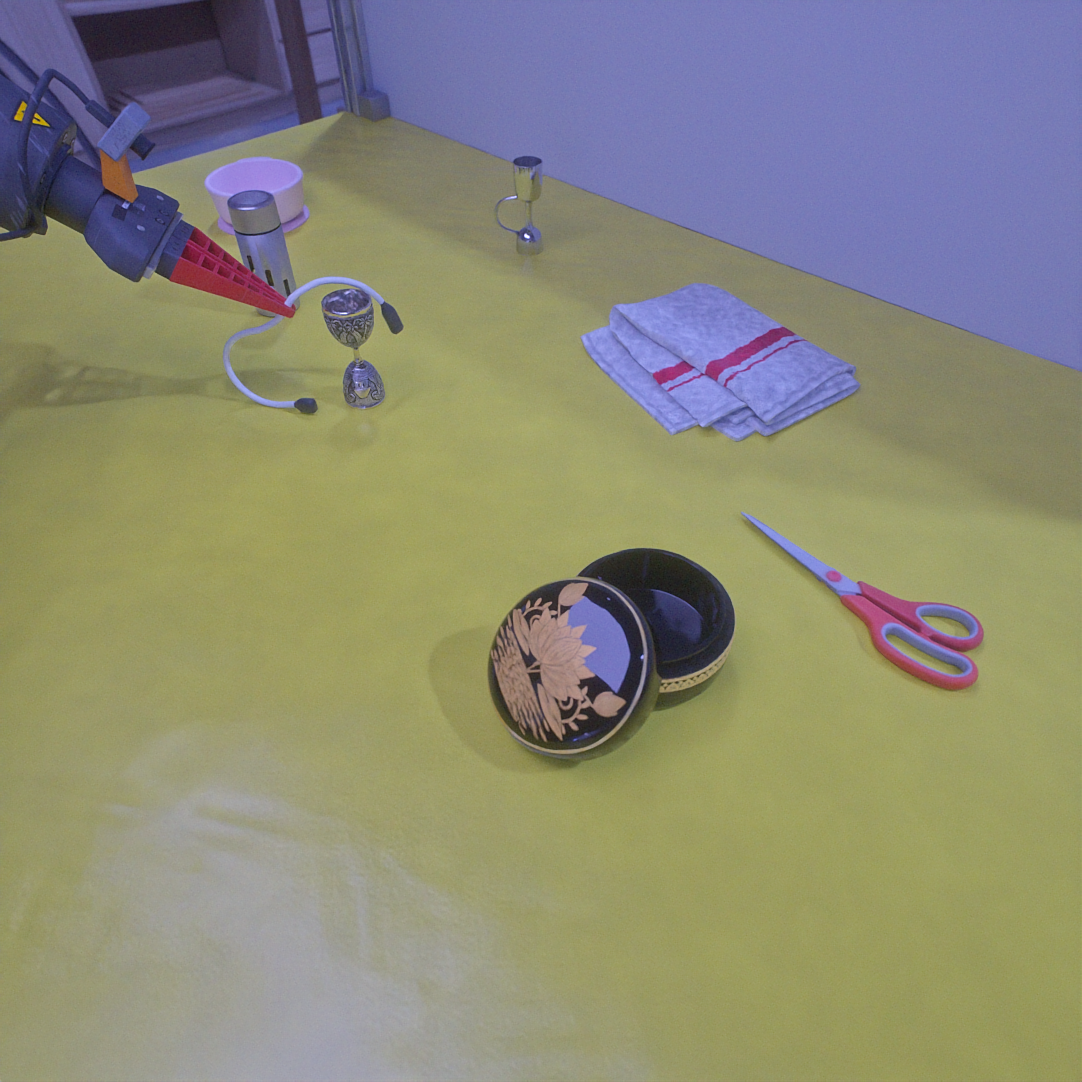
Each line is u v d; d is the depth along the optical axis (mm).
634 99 1067
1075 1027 439
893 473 745
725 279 1007
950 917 472
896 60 833
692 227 1101
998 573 657
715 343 845
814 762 541
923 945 462
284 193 1085
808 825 510
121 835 512
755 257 1046
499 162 1281
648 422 805
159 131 3549
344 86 1419
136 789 534
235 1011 443
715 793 526
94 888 490
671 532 694
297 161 1292
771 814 515
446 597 646
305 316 956
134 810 524
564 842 504
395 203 1177
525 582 656
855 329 920
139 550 687
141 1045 434
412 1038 432
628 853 499
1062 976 454
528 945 463
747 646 608
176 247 693
